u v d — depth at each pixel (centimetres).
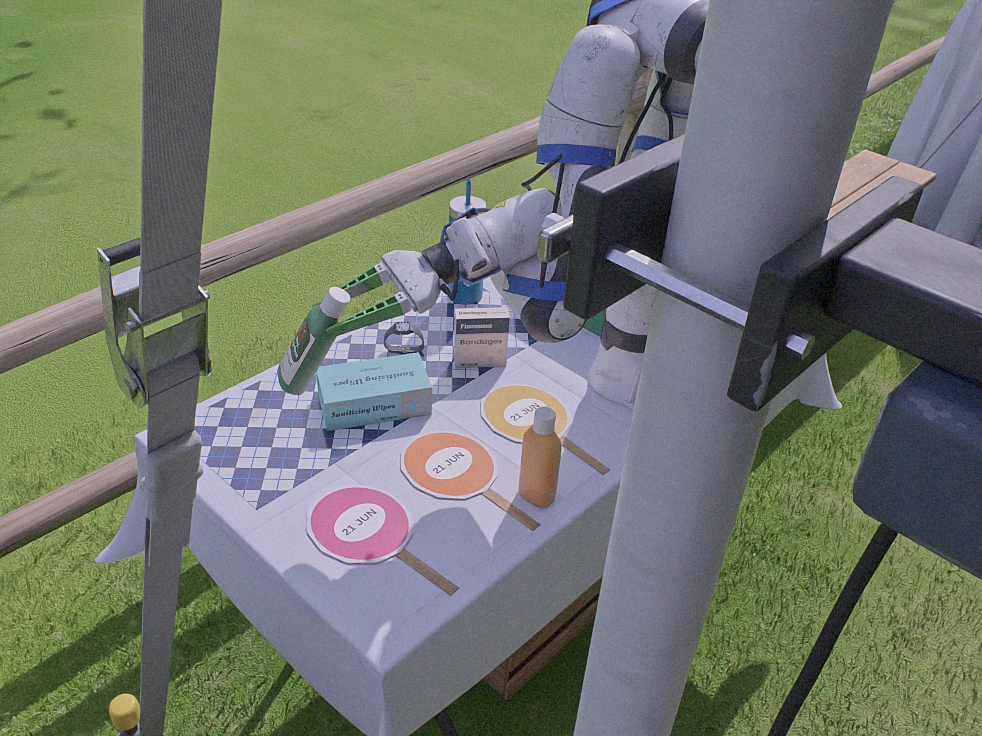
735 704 196.0
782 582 223.5
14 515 183.3
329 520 133.9
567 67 116.4
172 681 194.2
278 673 196.9
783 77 25.2
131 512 156.5
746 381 27.7
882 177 308.9
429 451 146.8
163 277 66.7
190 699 191.0
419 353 168.2
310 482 140.4
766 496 247.2
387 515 135.2
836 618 30.7
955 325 24.9
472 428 152.3
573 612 198.3
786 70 25.0
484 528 134.5
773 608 217.0
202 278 184.7
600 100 115.7
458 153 230.5
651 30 115.2
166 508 90.2
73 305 169.6
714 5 26.0
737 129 26.6
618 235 30.4
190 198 62.4
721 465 34.2
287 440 147.7
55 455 247.0
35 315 166.9
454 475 142.6
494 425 152.6
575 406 158.1
